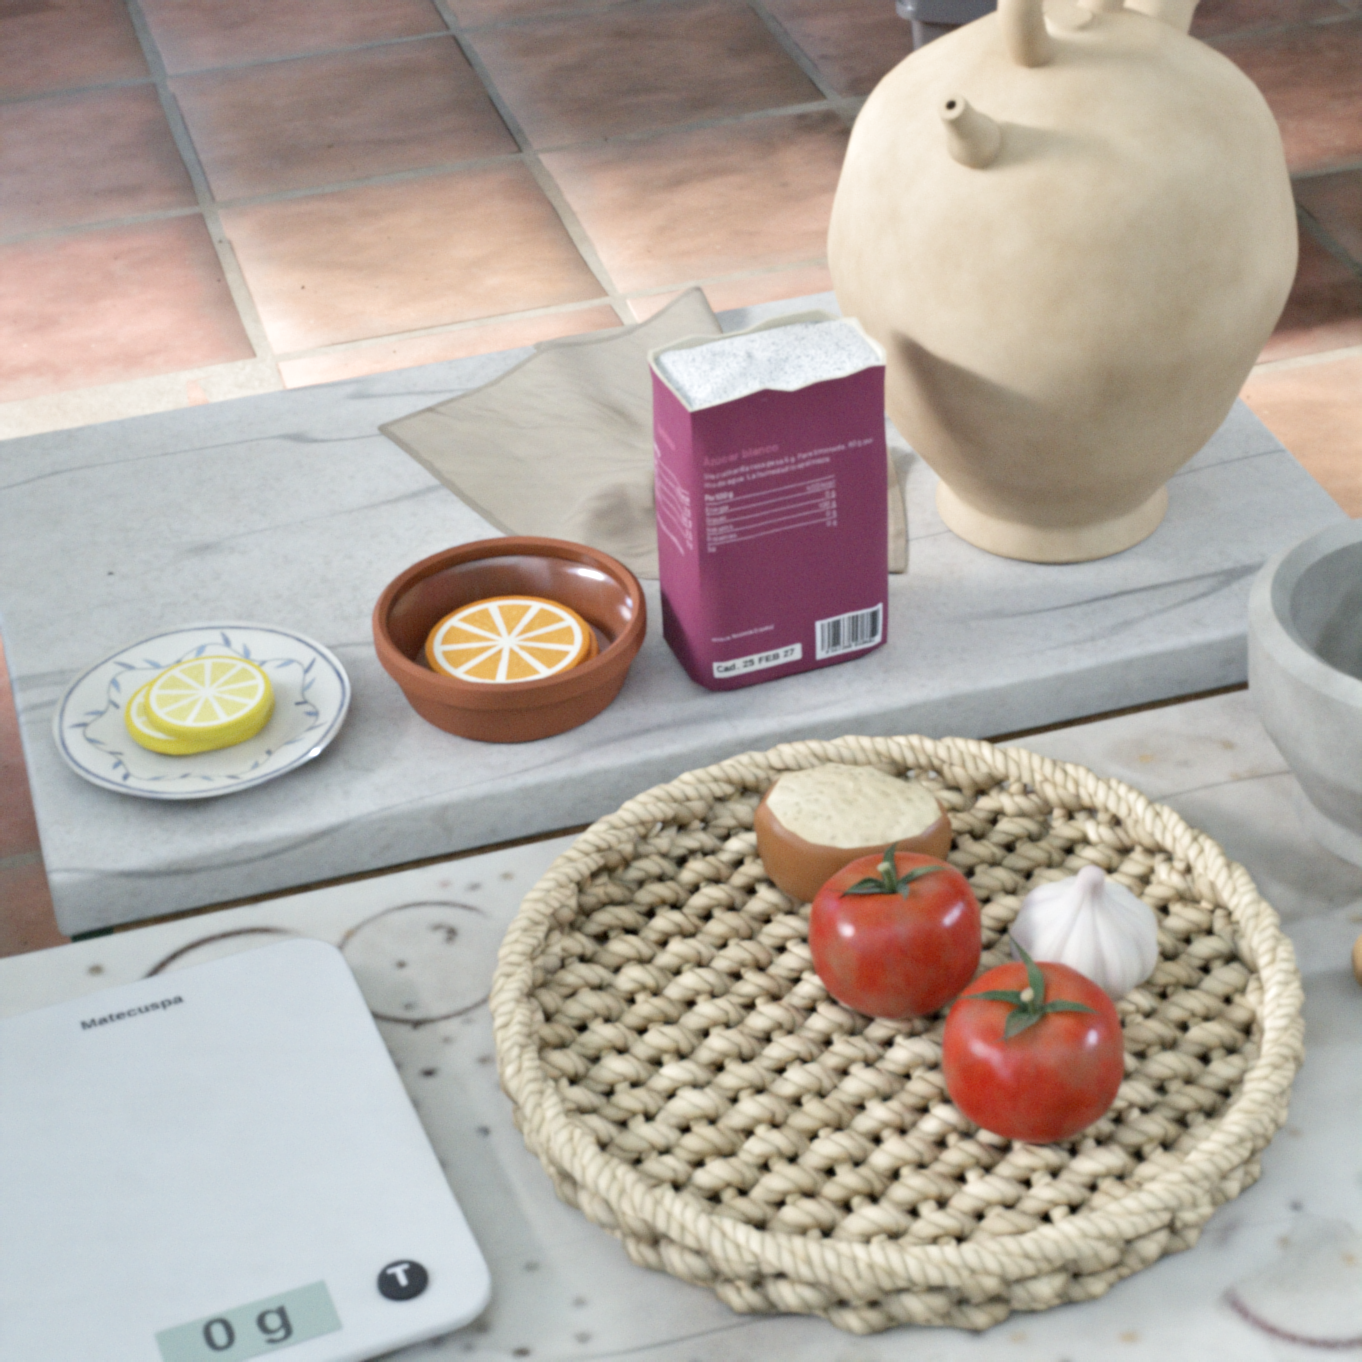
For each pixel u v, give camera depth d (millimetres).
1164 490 1409
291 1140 1093
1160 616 1340
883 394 1251
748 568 1268
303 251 3637
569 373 1527
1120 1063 1061
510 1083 1089
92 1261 1048
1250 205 1263
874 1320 1021
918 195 1260
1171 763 1284
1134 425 1293
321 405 1527
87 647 1357
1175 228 1241
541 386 1522
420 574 1330
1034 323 1251
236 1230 1057
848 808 1173
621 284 3534
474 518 1433
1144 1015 1137
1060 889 1130
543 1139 1068
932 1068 1135
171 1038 1141
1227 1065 1102
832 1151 1074
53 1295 1036
